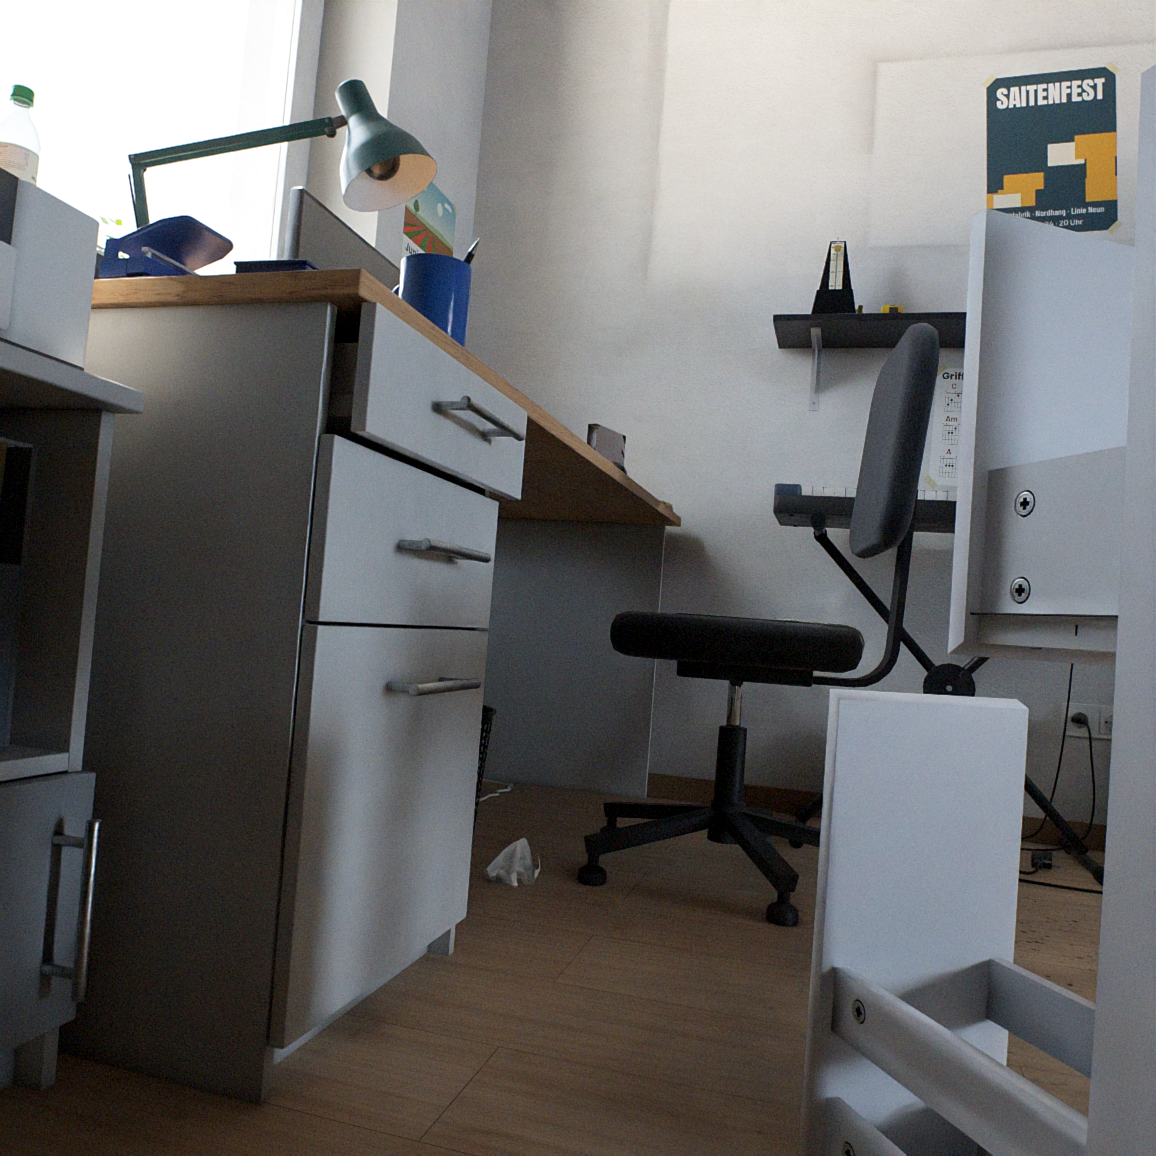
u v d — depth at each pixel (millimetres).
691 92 2569
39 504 838
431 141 2433
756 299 2485
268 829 823
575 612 2504
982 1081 483
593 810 2223
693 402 2515
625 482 1829
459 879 1177
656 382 2547
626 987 1145
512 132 2710
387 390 856
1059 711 2226
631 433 2557
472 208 2714
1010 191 2325
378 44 2218
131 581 879
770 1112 865
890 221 2402
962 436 526
